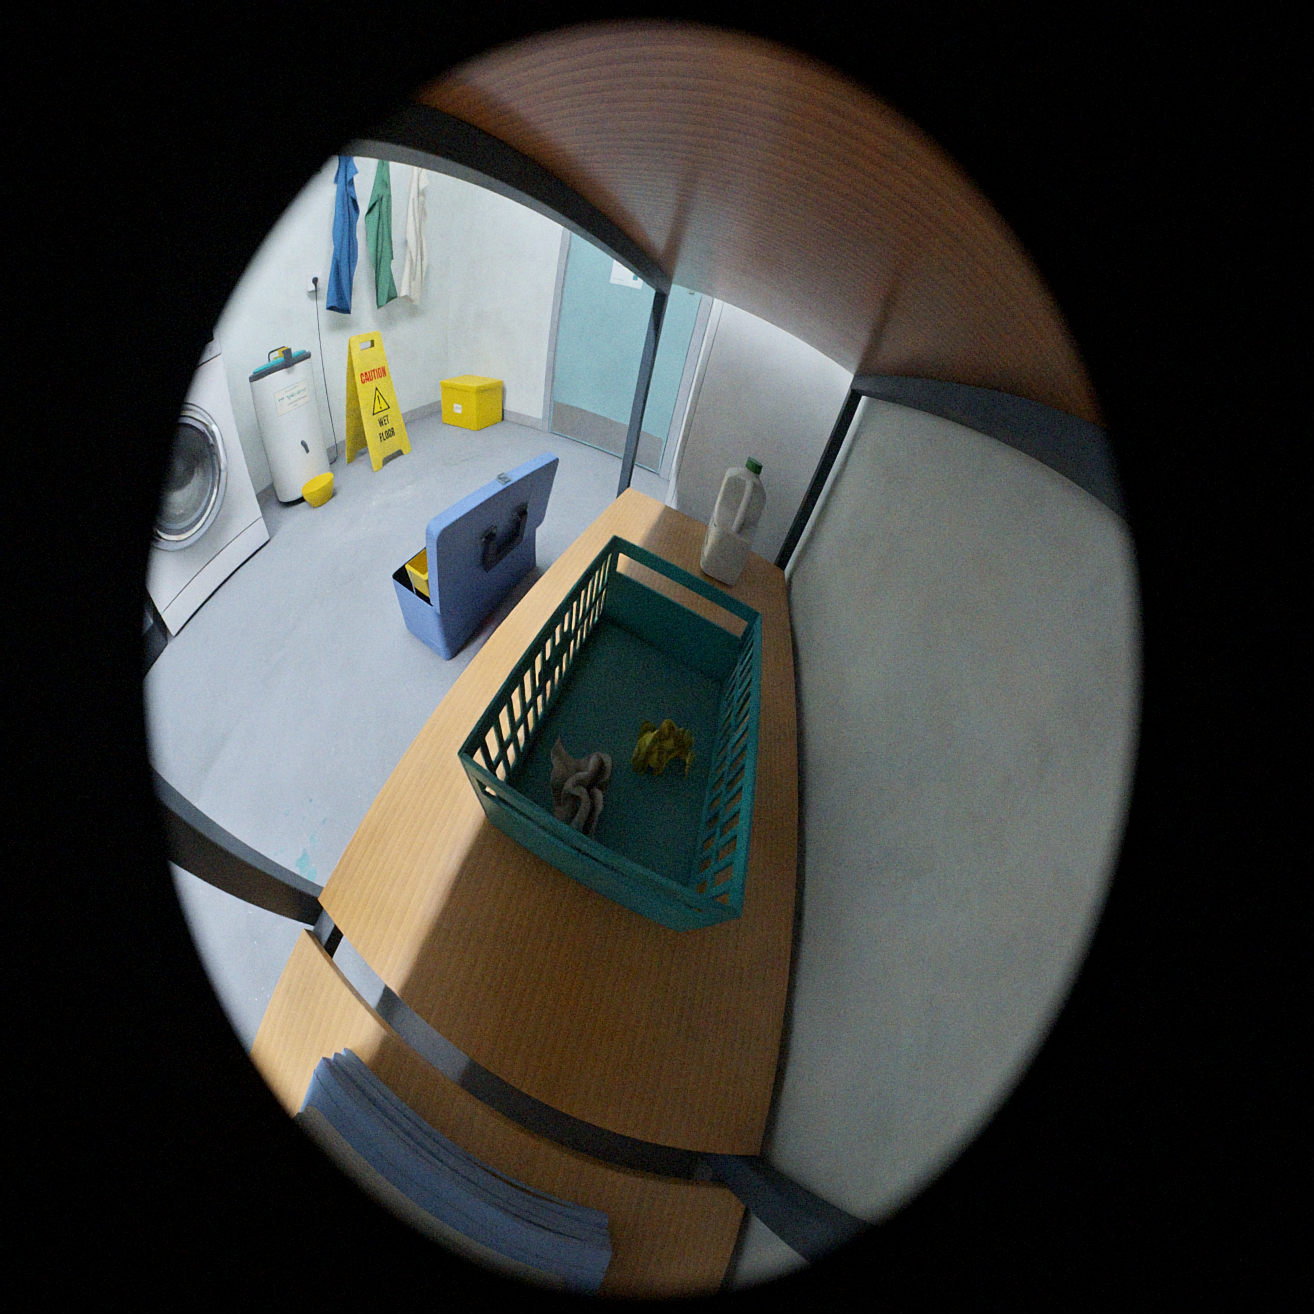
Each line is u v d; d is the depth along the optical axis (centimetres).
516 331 155.3
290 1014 11.9
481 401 163.4
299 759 43.8
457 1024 21.8
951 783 23.3
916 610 37.0
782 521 112.1
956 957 14.6
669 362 146.8
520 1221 8.4
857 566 59.5
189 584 34.4
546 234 114.8
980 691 22.2
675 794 46.1
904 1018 16.5
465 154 10.9
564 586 67.5
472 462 142.1
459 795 37.2
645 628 61.2
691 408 101.1
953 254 7.9
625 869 24.1
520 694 34.8
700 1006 29.8
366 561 83.2
